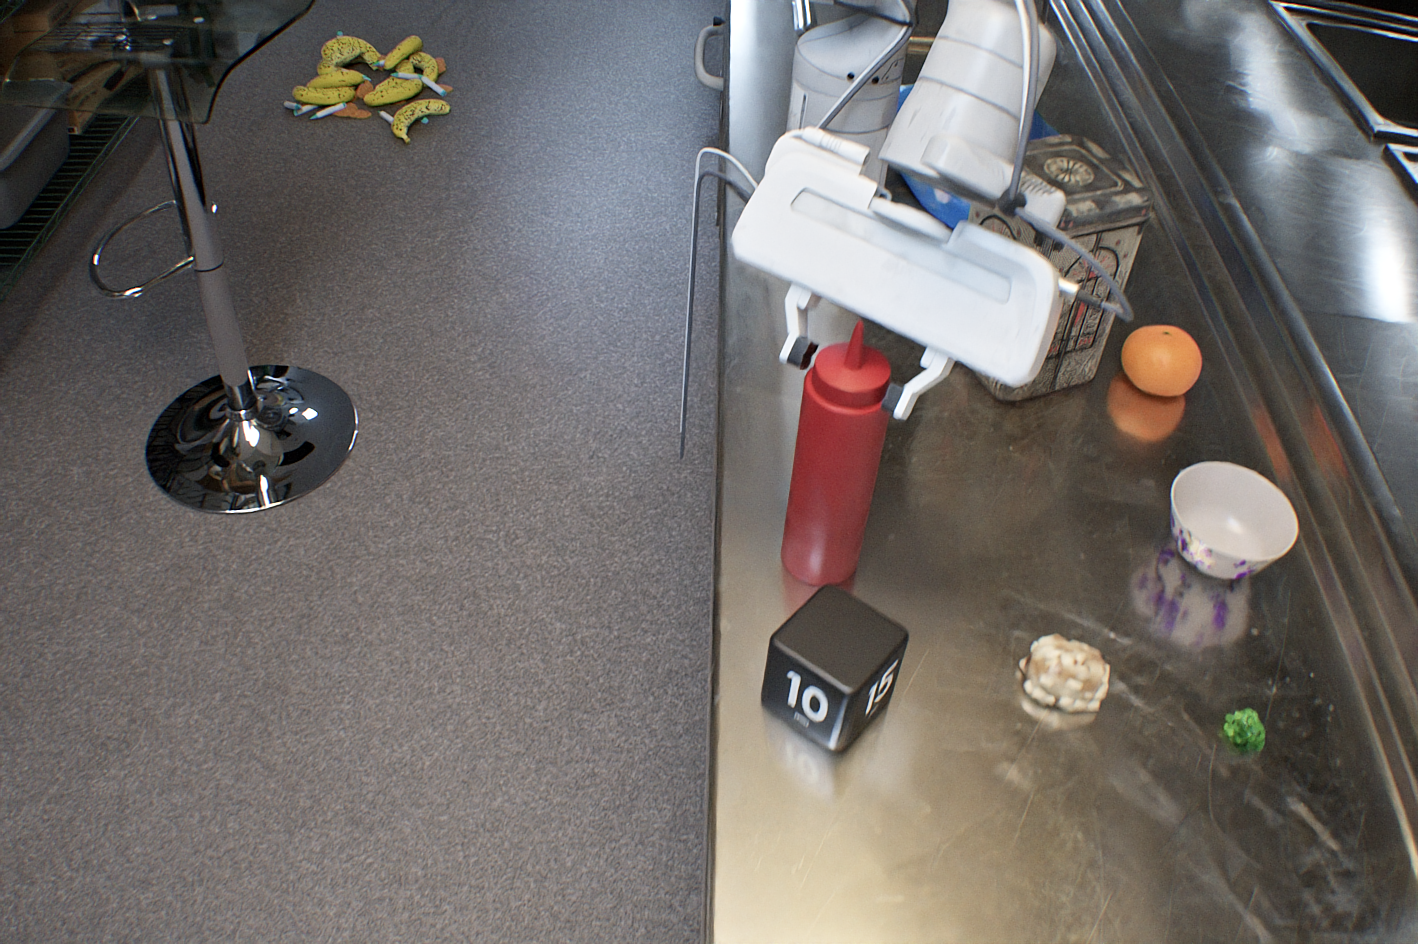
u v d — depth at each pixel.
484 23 3.432
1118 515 0.904
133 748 1.663
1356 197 1.199
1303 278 1.073
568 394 2.271
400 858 1.579
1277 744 0.757
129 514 1.988
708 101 3.138
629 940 1.518
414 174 2.805
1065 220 0.861
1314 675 0.800
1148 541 0.886
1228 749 0.754
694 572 1.977
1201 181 1.193
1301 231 1.135
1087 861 0.693
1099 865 0.691
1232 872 0.688
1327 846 0.702
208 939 1.467
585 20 3.474
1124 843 0.702
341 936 1.490
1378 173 1.246
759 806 0.712
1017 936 0.657
